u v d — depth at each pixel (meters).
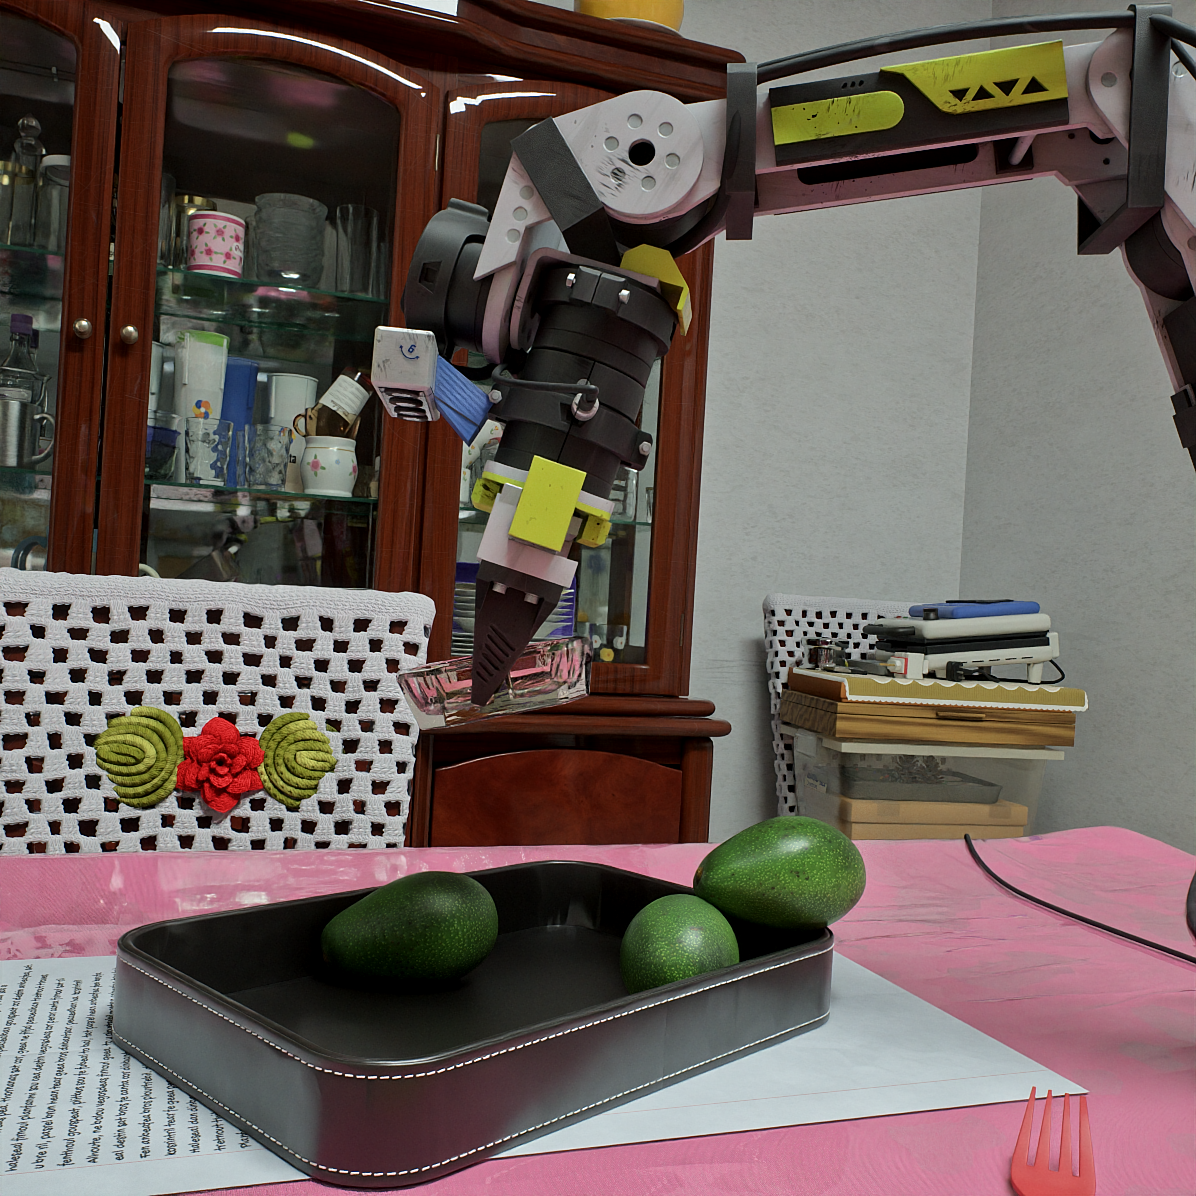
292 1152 0.400
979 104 0.492
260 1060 0.417
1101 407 2.311
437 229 0.531
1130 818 2.186
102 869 0.751
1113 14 0.477
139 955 0.489
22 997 0.546
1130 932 0.789
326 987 0.576
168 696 1.186
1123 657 2.223
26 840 1.097
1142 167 0.481
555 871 0.711
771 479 2.524
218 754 1.165
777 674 2.365
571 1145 0.428
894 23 2.610
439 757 1.794
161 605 1.174
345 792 1.224
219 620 1.204
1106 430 2.295
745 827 2.517
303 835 1.193
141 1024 0.480
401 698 1.218
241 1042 0.427
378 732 1.209
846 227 2.577
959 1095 0.495
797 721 2.221
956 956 0.708
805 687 2.224
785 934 0.614
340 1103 0.390
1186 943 0.769
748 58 2.488
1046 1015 0.609
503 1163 0.415
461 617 1.991
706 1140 0.442
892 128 0.498
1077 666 2.333
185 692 1.179
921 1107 0.480
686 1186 0.405
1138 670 2.187
